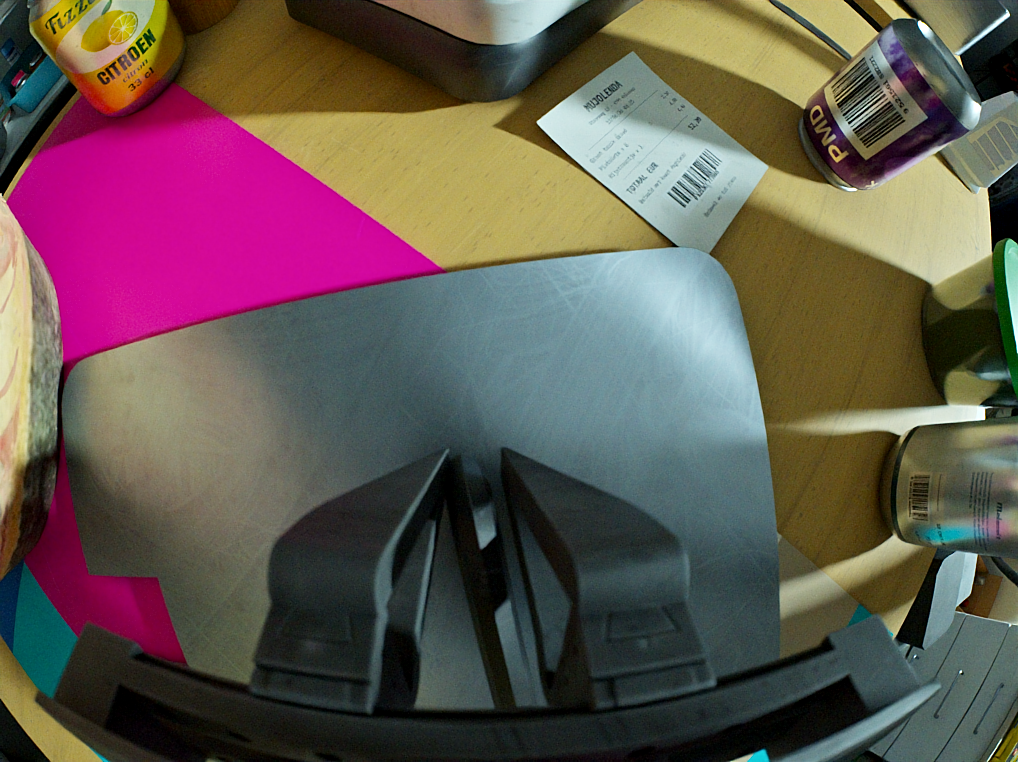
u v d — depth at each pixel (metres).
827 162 0.191
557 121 0.178
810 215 0.199
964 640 0.596
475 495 0.121
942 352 0.187
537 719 0.054
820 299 0.193
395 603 0.098
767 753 0.064
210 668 0.127
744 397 0.167
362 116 0.173
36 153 0.144
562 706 0.056
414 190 0.172
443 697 0.139
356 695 0.052
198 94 0.164
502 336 0.157
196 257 0.154
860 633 0.057
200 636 0.129
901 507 0.163
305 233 0.161
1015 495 0.093
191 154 0.158
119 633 0.128
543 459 0.154
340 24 0.152
